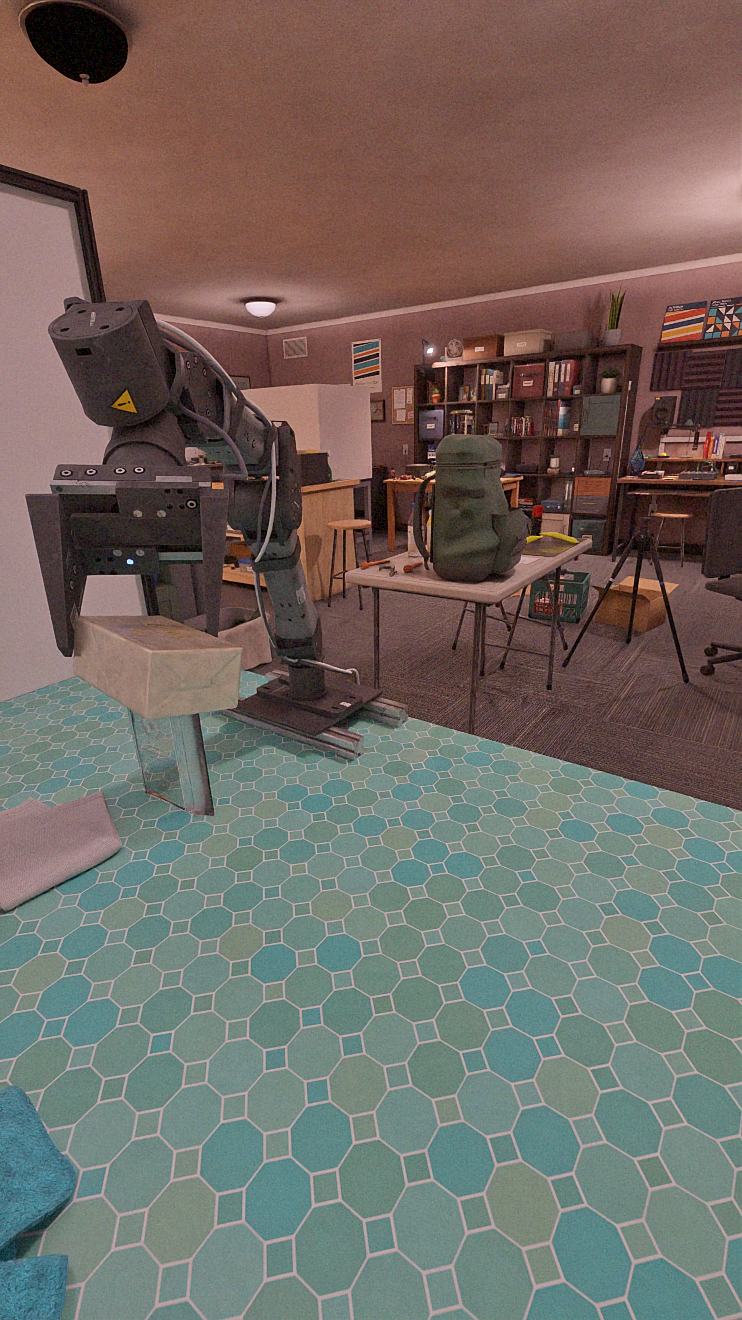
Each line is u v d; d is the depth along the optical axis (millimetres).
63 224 1061
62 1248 367
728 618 3851
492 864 676
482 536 1880
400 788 824
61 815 768
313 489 4206
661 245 4466
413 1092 447
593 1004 510
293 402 5077
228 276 4942
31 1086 460
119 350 389
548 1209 378
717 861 669
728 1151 405
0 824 754
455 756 899
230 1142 419
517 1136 417
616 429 5328
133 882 667
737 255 4765
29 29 1788
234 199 3315
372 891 643
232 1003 522
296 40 1981
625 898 622
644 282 5204
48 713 1085
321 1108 439
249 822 763
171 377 447
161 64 2085
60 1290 339
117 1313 339
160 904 634
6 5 1777
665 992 519
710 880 642
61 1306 333
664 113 2535
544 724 2577
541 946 568
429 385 6402
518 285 5610
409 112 2459
